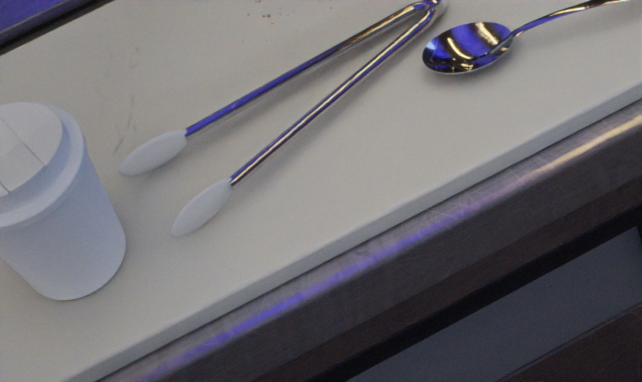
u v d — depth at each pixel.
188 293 0.831
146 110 0.918
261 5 0.959
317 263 0.849
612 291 1.076
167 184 0.880
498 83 0.893
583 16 0.917
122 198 0.878
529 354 1.070
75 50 0.957
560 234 0.959
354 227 0.844
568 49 0.902
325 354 0.921
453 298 0.950
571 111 0.873
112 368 0.823
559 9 0.923
